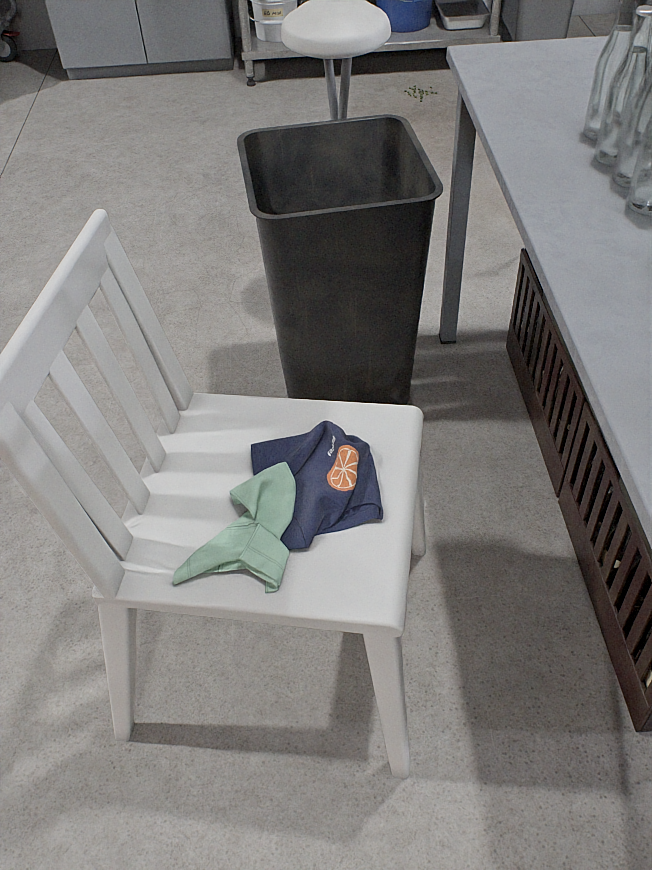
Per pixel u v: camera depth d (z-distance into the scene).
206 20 3.290
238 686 1.492
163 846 1.304
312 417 1.359
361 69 3.430
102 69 3.441
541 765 1.372
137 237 2.575
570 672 1.488
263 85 3.353
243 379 2.084
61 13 3.235
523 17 3.289
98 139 3.064
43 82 3.458
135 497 1.214
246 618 1.117
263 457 1.284
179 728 1.441
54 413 2.021
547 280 1.085
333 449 1.272
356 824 1.317
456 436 1.915
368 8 1.733
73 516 1.043
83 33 3.295
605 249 1.125
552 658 1.508
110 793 1.366
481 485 1.807
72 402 1.068
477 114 1.432
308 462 1.274
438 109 3.136
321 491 1.197
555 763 1.373
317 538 1.182
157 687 1.497
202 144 3.004
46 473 0.993
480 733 1.414
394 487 1.242
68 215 2.685
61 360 1.049
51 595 1.646
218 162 2.902
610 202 1.210
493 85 1.513
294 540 1.170
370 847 1.292
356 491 1.233
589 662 1.500
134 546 1.191
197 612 1.125
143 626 1.588
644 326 1.005
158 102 3.275
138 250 2.522
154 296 2.350
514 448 1.881
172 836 1.314
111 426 1.981
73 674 1.522
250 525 1.185
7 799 1.365
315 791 1.356
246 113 3.174
